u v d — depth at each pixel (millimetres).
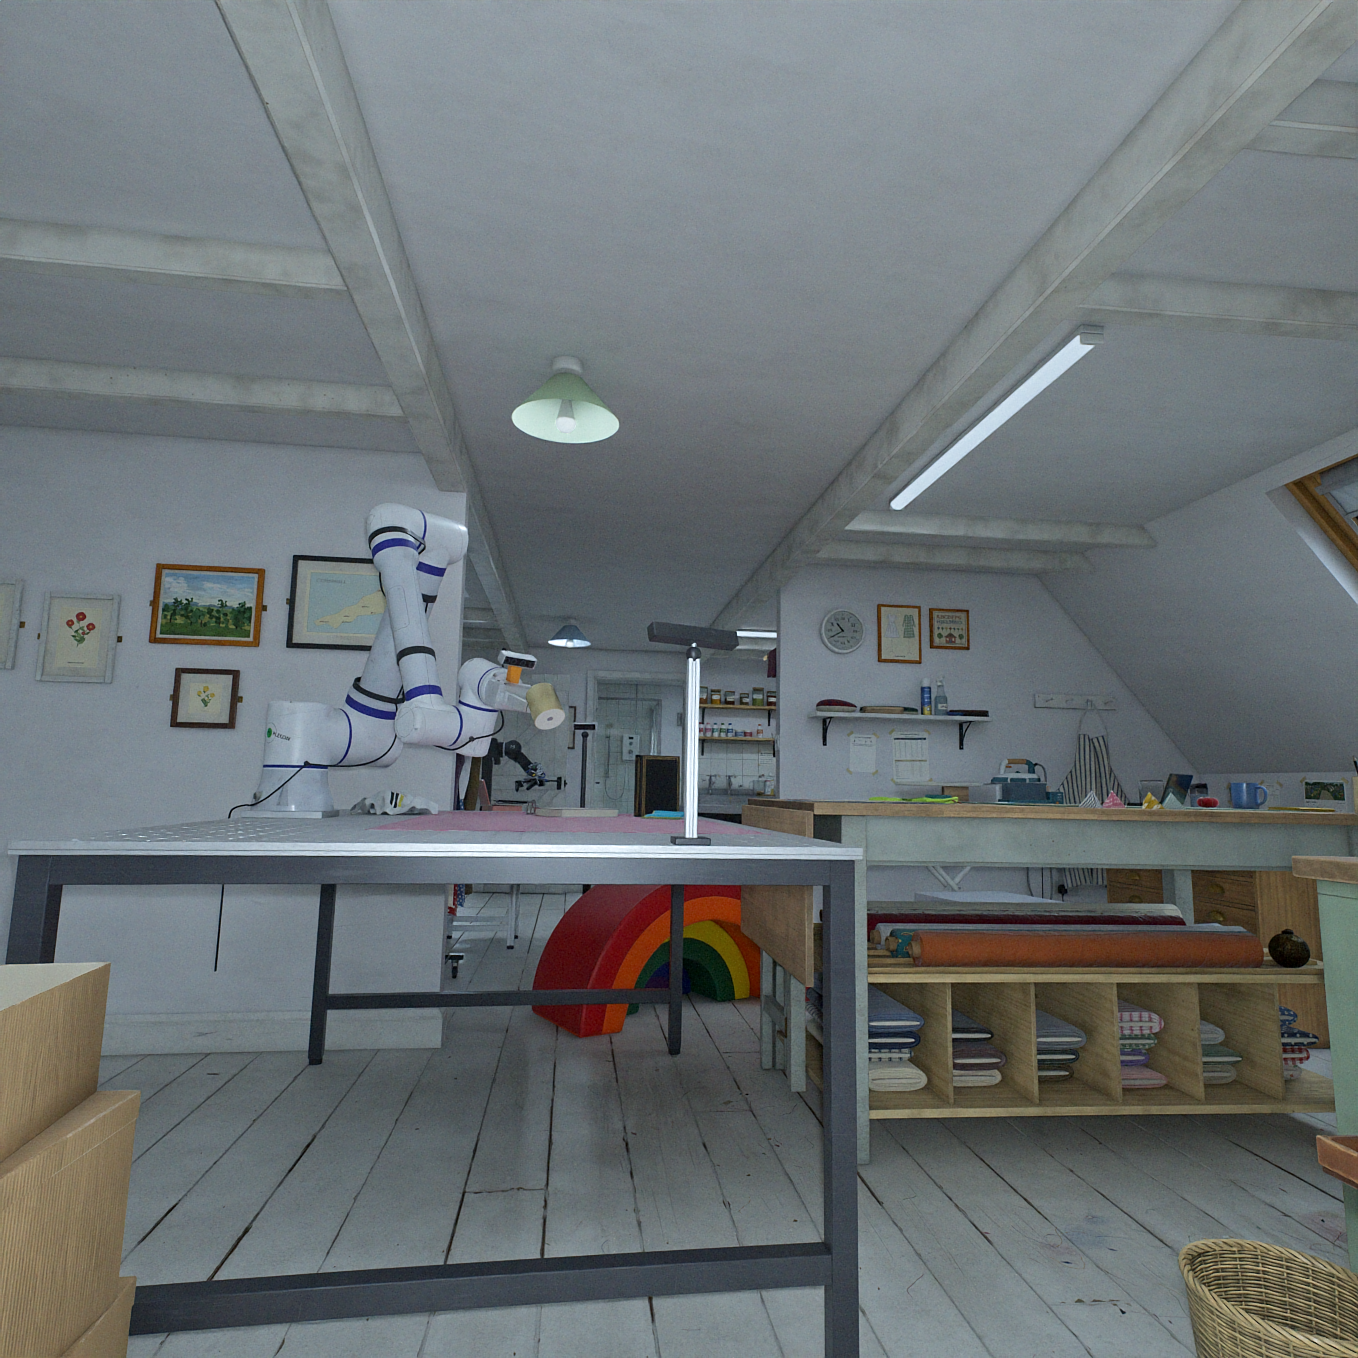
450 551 2400
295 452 3445
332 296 2219
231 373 2858
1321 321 2273
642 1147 2363
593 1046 3268
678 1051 3192
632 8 1499
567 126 1764
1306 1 1341
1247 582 3955
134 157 1887
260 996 3187
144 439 3382
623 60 1604
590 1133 2451
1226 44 1503
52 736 3213
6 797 3170
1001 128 1750
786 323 2478
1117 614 4840
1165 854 2499
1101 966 2489
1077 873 4978
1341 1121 1392
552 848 1410
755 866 1466
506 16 1520
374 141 1818
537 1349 1524
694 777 1490
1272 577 3826
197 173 1929
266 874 1352
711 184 1920
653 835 1742
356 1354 1499
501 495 3985
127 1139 1099
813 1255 1406
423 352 2462
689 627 1516
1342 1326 1258
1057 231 2009
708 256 2176
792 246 2131
